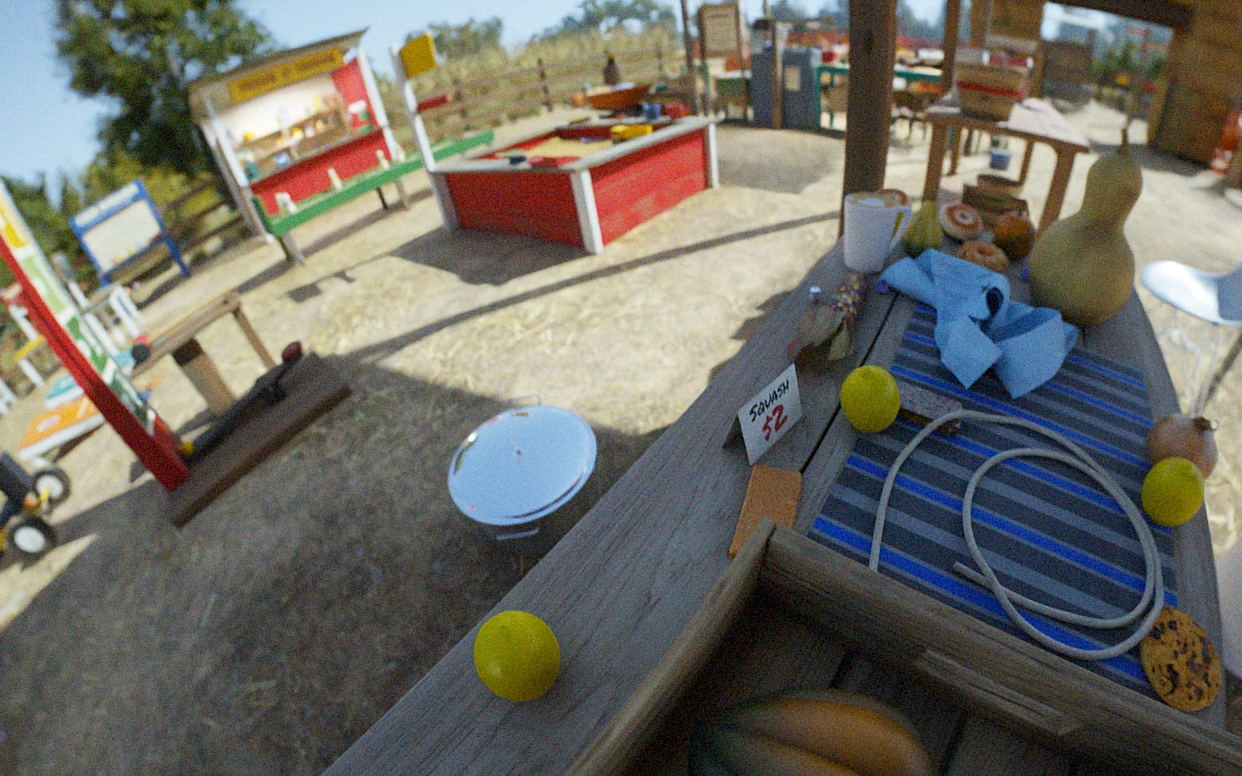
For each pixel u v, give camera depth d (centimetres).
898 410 38.9
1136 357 42.0
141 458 133.1
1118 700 13.1
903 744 14.2
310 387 188.0
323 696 89.2
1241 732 38.1
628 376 167.0
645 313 198.6
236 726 81.5
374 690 90.5
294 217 347.9
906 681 24.1
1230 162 334.1
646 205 279.4
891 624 21.7
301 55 444.6
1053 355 38.5
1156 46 476.4
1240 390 101.9
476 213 319.4
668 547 36.6
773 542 25.0
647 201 278.7
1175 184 309.4
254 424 173.6
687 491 40.6
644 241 261.1
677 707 25.4
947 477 36.3
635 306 204.5
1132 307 49.9
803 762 14.6
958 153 227.5
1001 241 62.7
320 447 163.1
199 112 447.7
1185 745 10.3
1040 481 33.5
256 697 88.0
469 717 27.7
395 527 128.6
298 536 129.6
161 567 123.1
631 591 34.1
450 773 24.6
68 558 129.2
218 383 177.8
